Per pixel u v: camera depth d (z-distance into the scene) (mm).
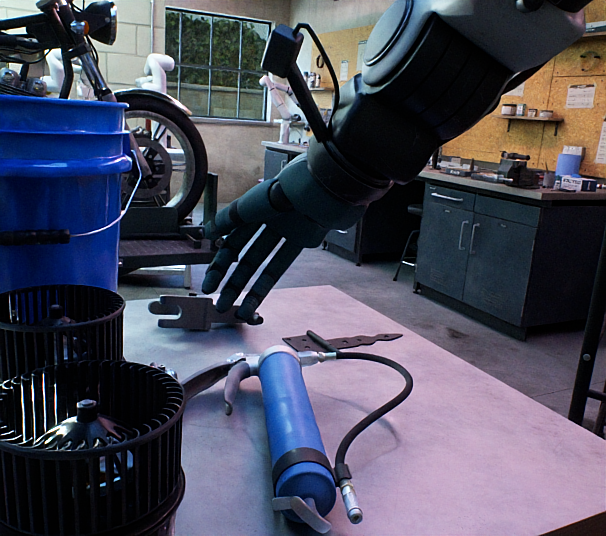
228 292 508
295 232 486
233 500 590
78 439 446
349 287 4449
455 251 3970
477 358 3269
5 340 602
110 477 406
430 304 4175
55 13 2429
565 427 783
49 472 395
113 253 866
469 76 337
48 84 3739
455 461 686
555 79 4155
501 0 293
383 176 402
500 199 3601
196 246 2646
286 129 6504
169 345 957
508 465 685
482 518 590
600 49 3841
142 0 4547
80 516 405
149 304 1044
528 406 835
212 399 791
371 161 380
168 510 456
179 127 2753
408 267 5181
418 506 601
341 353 856
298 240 493
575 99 4021
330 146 393
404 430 746
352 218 427
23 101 694
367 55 358
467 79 337
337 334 1057
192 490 601
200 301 1022
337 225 431
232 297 507
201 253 2596
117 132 813
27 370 607
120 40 4548
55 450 397
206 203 2967
